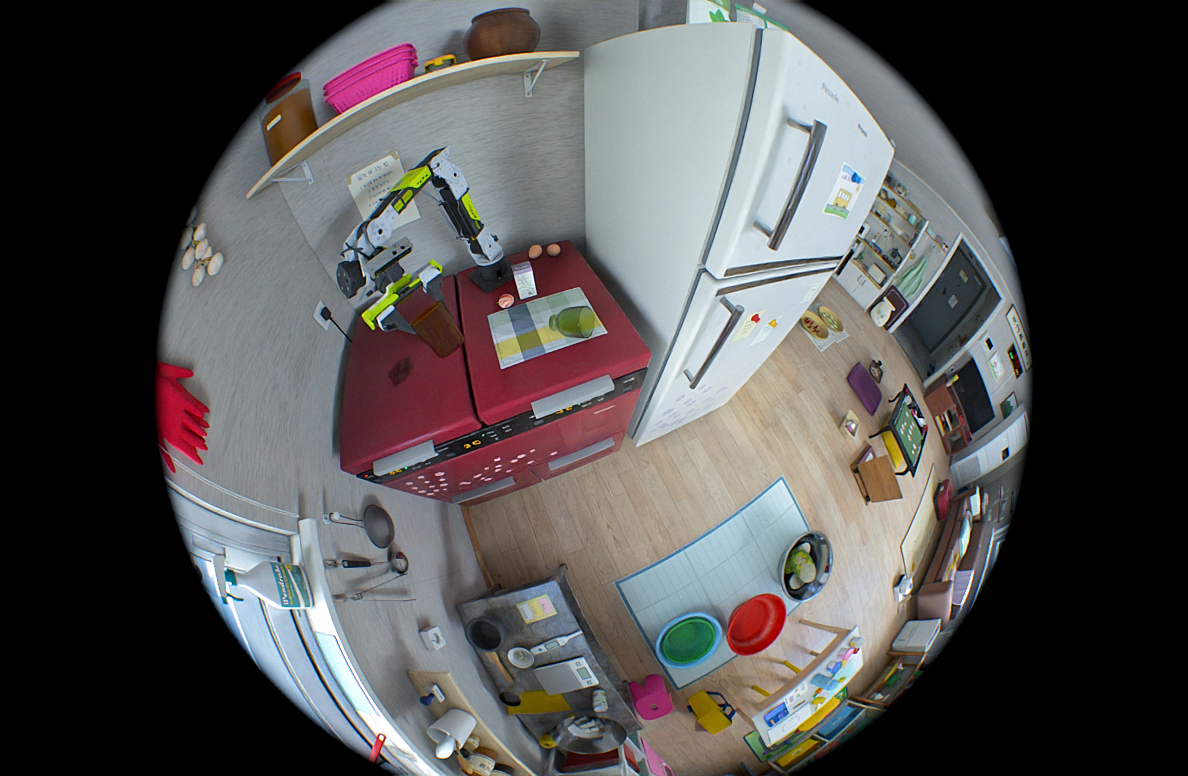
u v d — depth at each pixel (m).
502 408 0.577
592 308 0.725
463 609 0.700
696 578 1.126
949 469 1.094
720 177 0.326
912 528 0.950
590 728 0.393
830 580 0.975
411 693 0.224
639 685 0.760
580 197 0.884
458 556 0.969
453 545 0.981
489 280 0.777
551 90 0.473
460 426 0.559
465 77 0.296
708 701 0.598
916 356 2.033
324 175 0.336
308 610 0.176
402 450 0.530
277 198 0.238
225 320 0.148
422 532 0.804
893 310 1.920
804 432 1.540
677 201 0.453
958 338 1.217
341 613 0.250
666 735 0.521
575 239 1.052
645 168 0.482
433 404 0.573
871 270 2.013
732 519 1.283
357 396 0.579
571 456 1.088
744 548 1.189
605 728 0.409
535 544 1.237
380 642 0.292
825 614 0.844
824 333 2.027
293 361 0.414
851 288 2.421
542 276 0.804
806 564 0.989
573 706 0.490
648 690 0.700
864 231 1.854
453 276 0.829
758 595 0.934
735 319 0.501
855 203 0.355
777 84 0.124
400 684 0.225
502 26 0.152
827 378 1.779
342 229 0.529
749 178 0.279
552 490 1.391
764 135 0.207
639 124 0.406
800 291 0.661
